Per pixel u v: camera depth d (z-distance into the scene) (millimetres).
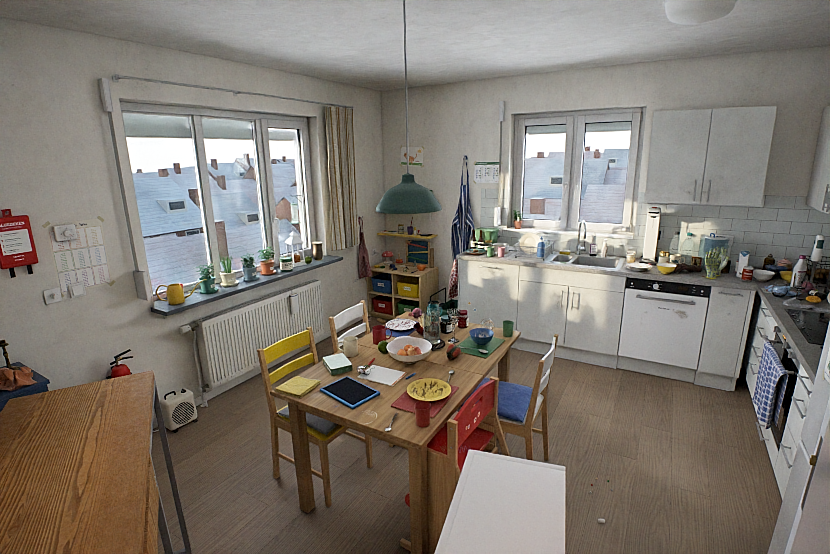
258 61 3322
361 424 1820
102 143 2581
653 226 3726
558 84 3976
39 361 2424
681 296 3351
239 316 3458
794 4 2165
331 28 2548
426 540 1938
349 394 2028
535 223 4489
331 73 3870
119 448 1309
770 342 2541
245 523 2236
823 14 2309
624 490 2401
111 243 2694
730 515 2194
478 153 4524
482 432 2138
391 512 2297
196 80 3049
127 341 2846
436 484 1859
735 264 3592
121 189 2680
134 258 2798
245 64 3378
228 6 2127
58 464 1236
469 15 2368
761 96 3250
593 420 3062
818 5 2169
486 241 4333
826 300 2703
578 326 3824
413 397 1967
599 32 2716
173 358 3144
